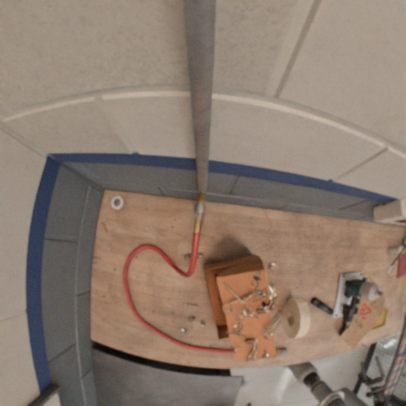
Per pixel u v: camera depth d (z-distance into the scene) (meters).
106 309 0.574
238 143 0.268
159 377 0.508
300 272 0.601
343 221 0.638
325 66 0.104
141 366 0.520
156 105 0.200
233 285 0.364
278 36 0.092
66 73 0.133
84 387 0.408
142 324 0.565
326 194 0.413
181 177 0.454
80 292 0.531
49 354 0.301
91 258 0.615
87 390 0.419
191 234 0.637
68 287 0.460
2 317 0.193
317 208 0.559
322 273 0.596
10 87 0.126
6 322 0.198
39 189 0.340
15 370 0.169
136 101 0.193
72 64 0.123
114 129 0.259
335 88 0.123
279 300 0.580
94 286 0.593
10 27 0.055
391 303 0.533
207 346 0.546
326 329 0.539
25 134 0.254
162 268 0.612
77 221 0.522
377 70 0.082
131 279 0.603
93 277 0.601
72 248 0.497
